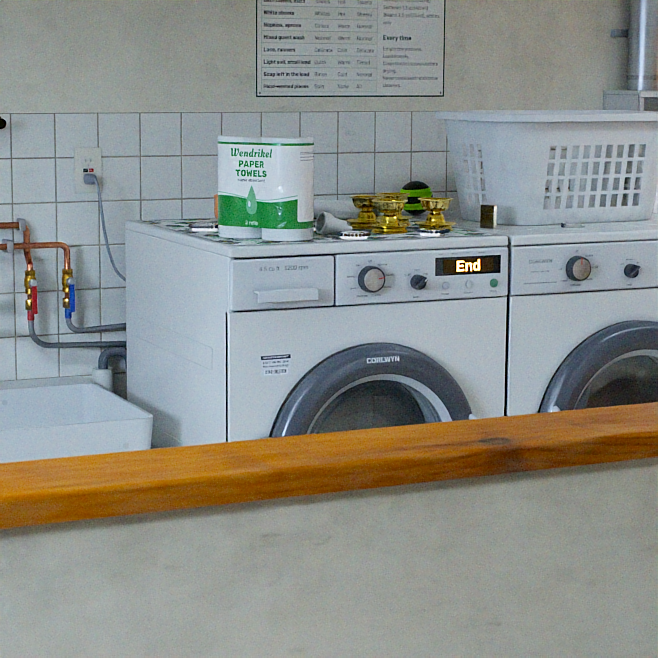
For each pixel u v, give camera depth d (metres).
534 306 3.908
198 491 1.678
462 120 4.173
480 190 4.169
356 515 1.772
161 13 4.263
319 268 3.658
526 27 4.713
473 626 1.853
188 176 4.355
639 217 4.261
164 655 1.701
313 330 3.678
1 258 4.180
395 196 4.064
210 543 1.705
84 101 4.211
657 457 1.926
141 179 4.304
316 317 3.676
